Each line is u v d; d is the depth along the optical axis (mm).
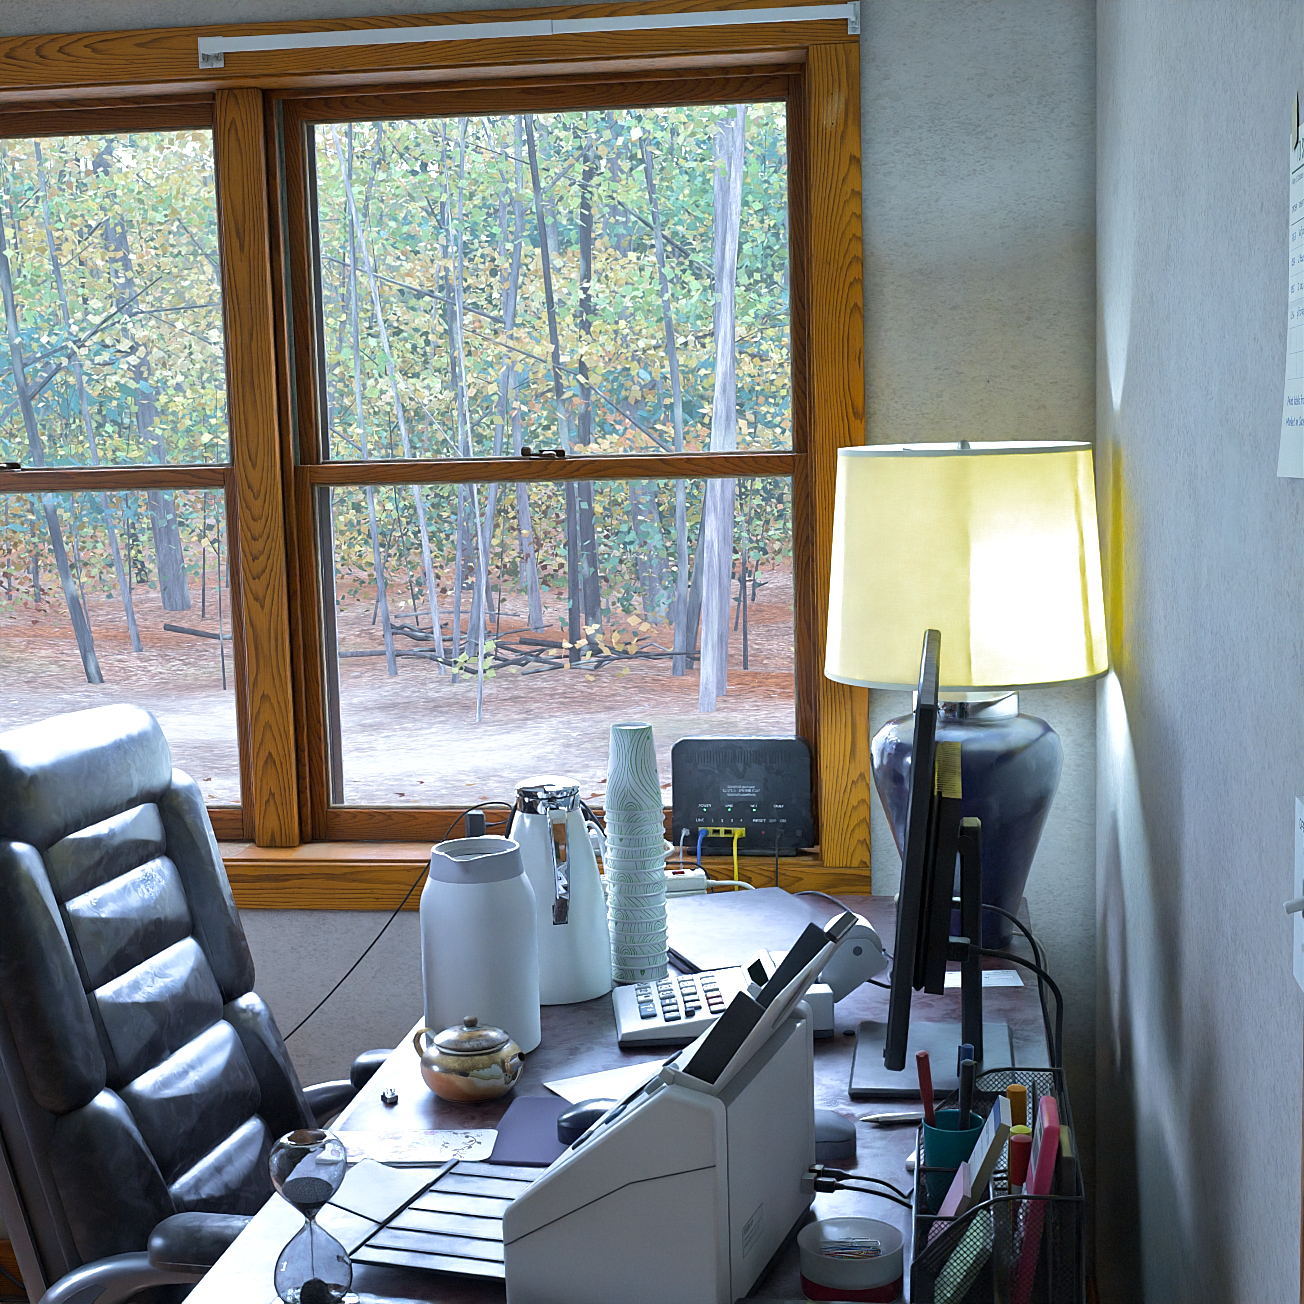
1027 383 3108
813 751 3295
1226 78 1603
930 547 2596
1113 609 2787
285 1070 2664
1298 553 1287
